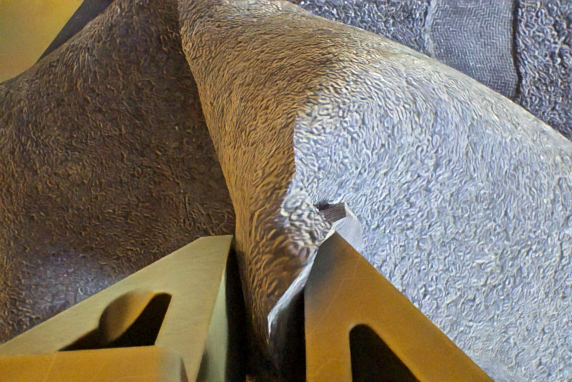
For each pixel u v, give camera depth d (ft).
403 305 0.372
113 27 0.623
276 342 0.378
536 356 0.562
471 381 0.343
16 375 0.258
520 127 0.535
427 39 0.688
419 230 0.477
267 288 0.367
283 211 0.384
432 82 0.491
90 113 0.643
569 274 0.553
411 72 0.485
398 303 0.373
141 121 0.638
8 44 0.799
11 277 0.690
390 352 0.360
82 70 0.639
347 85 0.443
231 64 0.487
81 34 0.643
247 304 0.404
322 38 0.493
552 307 0.554
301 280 0.377
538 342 0.559
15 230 0.683
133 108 0.635
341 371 0.351
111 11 0.624
